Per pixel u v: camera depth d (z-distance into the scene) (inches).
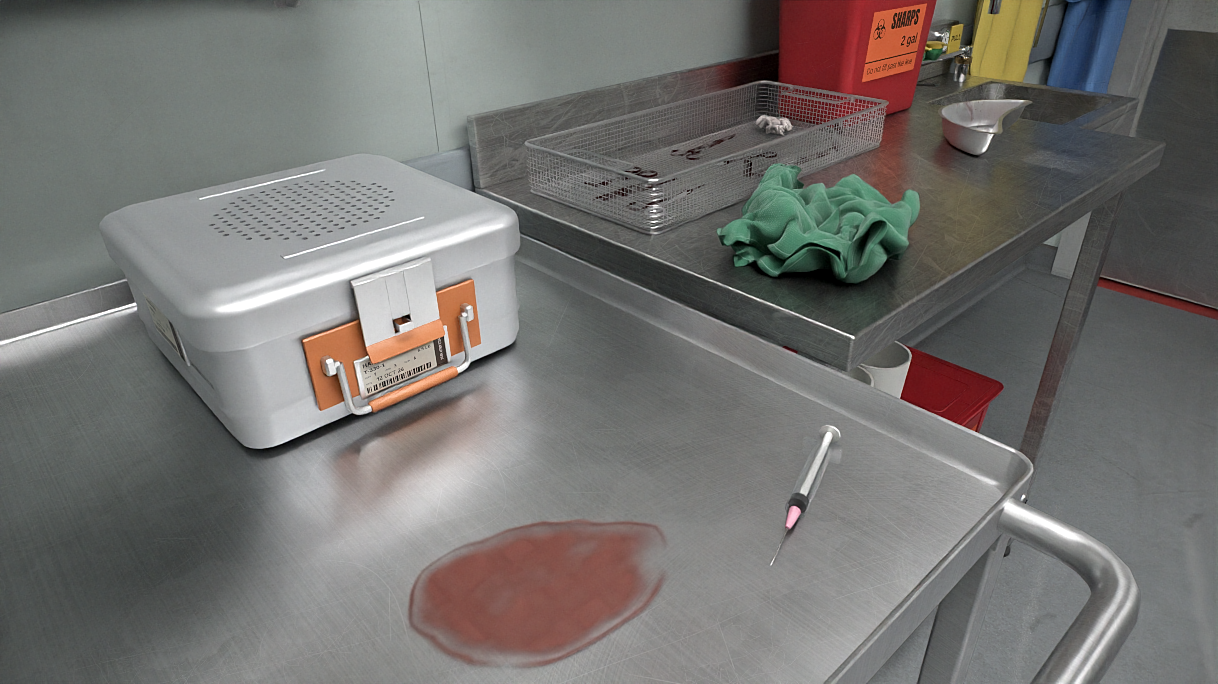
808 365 25.30
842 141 50.24
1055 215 38.81
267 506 21.43
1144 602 61.84
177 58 32.77
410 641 17.43
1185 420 82.69
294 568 19.41
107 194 32.81
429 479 22.29
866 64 51.17
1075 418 83.39
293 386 22.97
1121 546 67.13
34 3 29.01
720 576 18.91
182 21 32.42
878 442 23.37
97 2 30.27
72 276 33.02
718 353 28.03
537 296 32.39
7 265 31.33
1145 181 104.11
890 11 50.47
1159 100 99.81
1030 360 93.79
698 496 21.43
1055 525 18.78
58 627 17.96
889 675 56.55
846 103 51.76
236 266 22.51
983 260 34.25
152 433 24.50
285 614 18.16
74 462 23.30
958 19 77.03
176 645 17.46
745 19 55.89
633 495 21.52
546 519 20.76
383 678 16.61
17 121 29.91
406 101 40.47
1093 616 16.44
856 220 33.22
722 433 23.91
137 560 19.75
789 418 24.53
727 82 54.22
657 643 17.25
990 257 34.71
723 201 40.88
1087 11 92.14
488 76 43.24
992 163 45.61
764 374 26.72
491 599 18.37
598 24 47.13
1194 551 66.46
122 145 32.55
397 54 39.23
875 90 53.20
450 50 41.13
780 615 17.85
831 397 25.06
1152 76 99.51
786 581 18.73
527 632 17.53
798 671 16.56
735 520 20.58
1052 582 63.81
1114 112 62.03
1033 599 62.32
